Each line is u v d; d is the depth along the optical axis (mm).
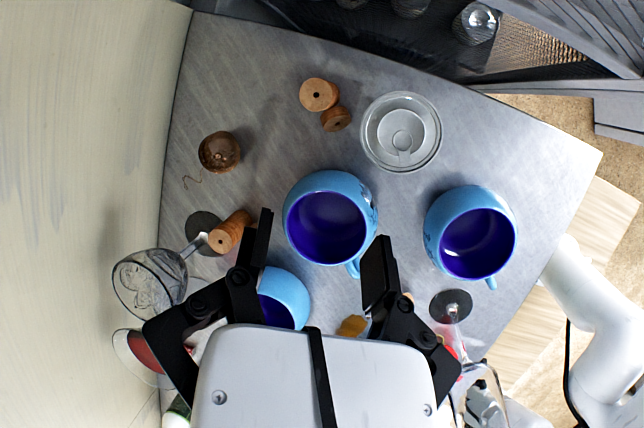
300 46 334
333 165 372
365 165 365
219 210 416
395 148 315
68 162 240
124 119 300
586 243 535
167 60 334
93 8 202
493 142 332
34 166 202
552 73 325
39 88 184
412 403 109
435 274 395
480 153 339
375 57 326
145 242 421
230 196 406
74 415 307
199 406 89
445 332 422
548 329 610
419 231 380
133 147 332
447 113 332
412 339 150
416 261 393
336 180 323
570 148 316
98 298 336
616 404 289
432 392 117
